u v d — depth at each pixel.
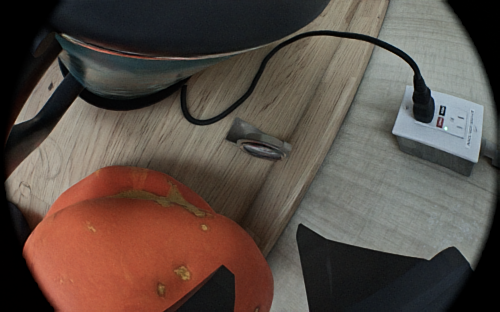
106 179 0.152
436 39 0.241
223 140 0.306
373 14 0.344
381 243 0.219
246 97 0.297
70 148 0.193
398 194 0.229
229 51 0.052
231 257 0.136
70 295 0.065
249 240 0.163
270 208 0.335
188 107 0.265
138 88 0.103
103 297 0.077
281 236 0.322
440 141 0.168
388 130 0.271
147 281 0.099
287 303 0.262
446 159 0.175
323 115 0.340
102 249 0.089
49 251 0.071
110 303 0.078
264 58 0.298
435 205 0.187
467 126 0.146
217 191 0.323
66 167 0.194
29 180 0.162
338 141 0.324
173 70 0.067
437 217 0.180
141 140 0.243
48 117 0.117
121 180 0.158
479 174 0.151
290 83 0.341
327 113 0.336
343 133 0.323
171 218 0.131
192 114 0.271
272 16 0.051
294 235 0.308
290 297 0.264
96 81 0.084
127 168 0.178
